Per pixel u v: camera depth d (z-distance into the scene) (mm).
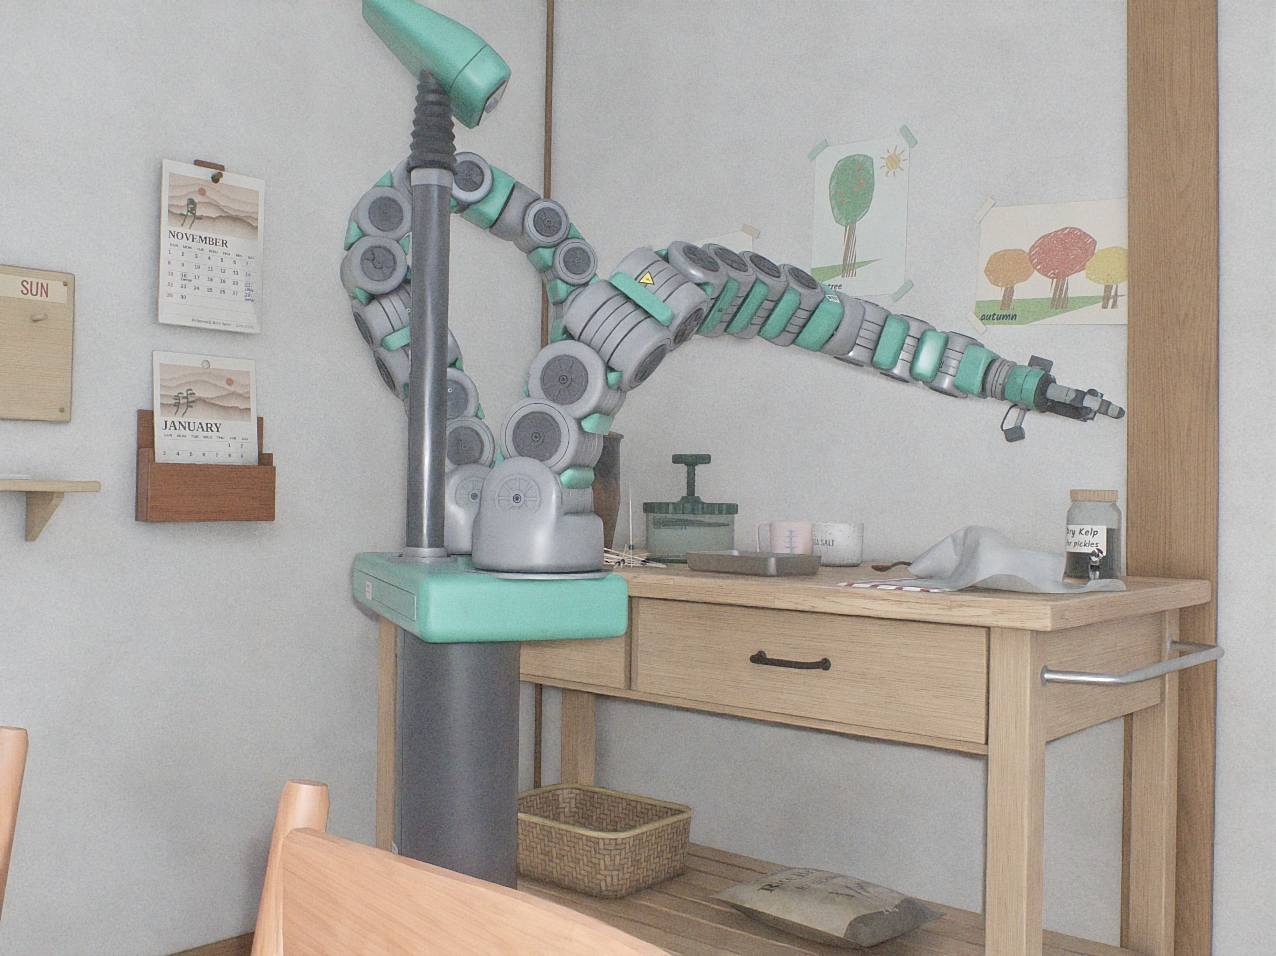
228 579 2474
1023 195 2296
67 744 2232
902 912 2045
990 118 2343
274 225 2553
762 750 2654
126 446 2318
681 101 2848
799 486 2609
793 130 2641
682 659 2001
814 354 2593
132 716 2324
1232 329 2048
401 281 1891
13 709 2161
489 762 1678
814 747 2568
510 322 3039
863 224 2519
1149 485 2120
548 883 2354
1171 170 2107
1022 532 2282
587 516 1538
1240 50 2047
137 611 2333
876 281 2498
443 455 1727
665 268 1556
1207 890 2038
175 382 2382
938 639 1704
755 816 2662
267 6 2539
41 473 2200
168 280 2349
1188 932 2056
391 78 2773
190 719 2412
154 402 2347
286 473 2574
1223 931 2030
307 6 2610
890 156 2483
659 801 2499
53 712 2214
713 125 2784
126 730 2315
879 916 2013
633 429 2920
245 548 2503
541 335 3115
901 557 2446
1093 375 2202
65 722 2230
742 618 1925
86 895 2255
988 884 1650
